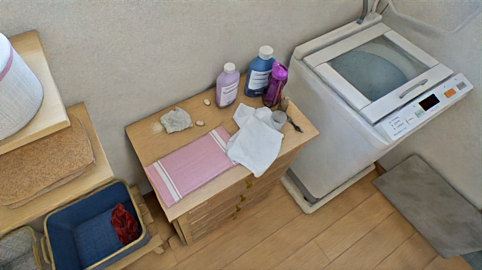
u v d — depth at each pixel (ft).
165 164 3.233
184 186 3.084
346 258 5.366
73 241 4.472
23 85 1.469
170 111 3.626
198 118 3.652
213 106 3.769
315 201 5.509
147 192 5.773
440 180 5.032
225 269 5.219
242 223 5.698
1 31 1.938
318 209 5.889
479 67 3.854
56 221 4.161
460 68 4.061
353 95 3.633
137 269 5.192
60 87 2.570
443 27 4.027
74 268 4.083
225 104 3.679
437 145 4.878
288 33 3.970
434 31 4.151
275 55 4.254
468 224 4.857
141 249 4.466
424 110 3.500
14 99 1.424
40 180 2.195
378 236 5.605
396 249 5.474
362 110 3.497
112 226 4.632
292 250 5.427
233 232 5.595
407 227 5.716
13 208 2.227
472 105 4.131
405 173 5.537
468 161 4.530
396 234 5.634
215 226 5.200
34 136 1.559
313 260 5.335
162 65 3.078
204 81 3.762
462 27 3.663
